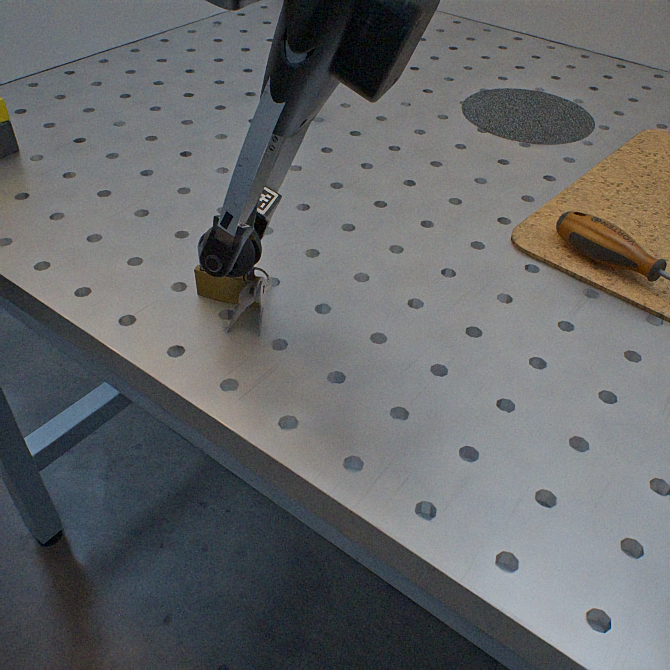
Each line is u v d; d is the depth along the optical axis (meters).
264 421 0.417
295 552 1.141
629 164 0.681
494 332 0.488
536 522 0.372
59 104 0.738
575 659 0.318
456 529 0.366
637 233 0.586
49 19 0.781
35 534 1.105
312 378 0.446
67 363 1.447
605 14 0.897
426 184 0.642
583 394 0.446
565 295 0.524
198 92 0.777
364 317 0.494
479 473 0.395
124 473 1.244
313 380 0.445
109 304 0.493
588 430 0.423
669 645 0.324
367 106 0.768
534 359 0.473
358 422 0.420
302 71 0.335
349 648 1.026
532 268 0.555
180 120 0.721
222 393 0.433
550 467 0.400
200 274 0.489
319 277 0.528
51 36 0.792
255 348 0.465
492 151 0.698
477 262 0.551
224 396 0.431
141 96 0.762
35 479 1.026
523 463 0.402
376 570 0.418
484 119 0.754
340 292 0.515
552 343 0.482
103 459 1.266
